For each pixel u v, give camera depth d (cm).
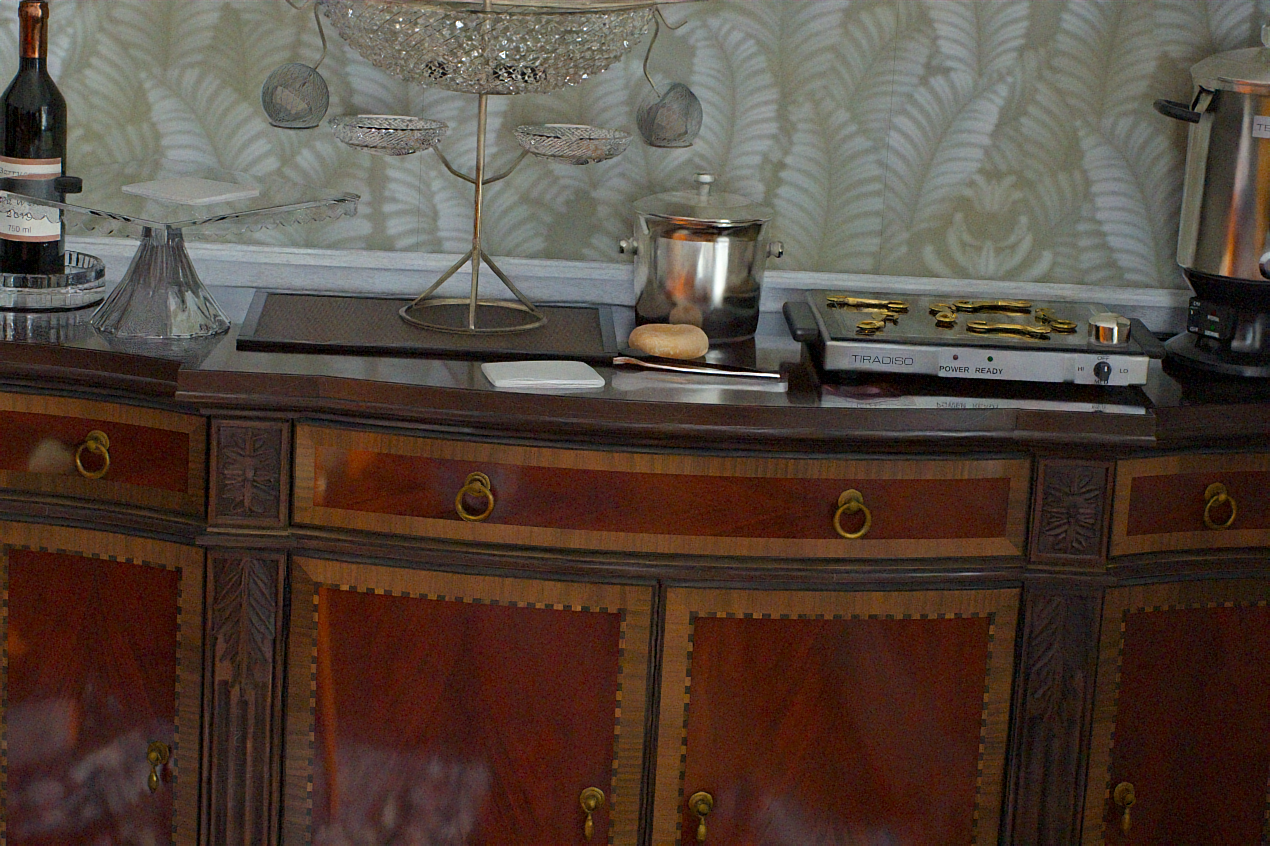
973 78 355.7
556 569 318.4
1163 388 331.1
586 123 355.6
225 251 355.8
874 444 317.4
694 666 322.0
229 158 355.3
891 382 326.6
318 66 353.1
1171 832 339.6
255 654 324.9
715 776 325.0
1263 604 335.9
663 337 330.4
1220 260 336.4
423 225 357.8
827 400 316.8
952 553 323.4
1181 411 323.3
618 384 318.6
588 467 316.8
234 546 321.5
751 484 317.8
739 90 355.2
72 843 337.1
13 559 331.0
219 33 351.9
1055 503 323.7
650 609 320.3
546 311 350.1
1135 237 360.6
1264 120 331.4
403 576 321.3
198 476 322.6
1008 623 327.1
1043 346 326.2
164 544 326.0
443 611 321.5
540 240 358.6
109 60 352.3
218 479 320.7
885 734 326.6
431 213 357.5
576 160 331.0
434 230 357.9
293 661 325.9
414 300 346.7
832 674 323.8
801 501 318.8
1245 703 338.3
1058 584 325.1
